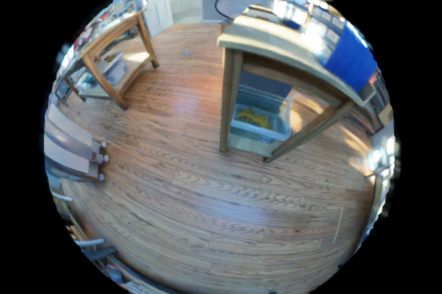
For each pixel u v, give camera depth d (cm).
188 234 70.7
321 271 41.7
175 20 234.7
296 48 19.6
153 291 30.1
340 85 16.7
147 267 54.4
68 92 111.9
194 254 64.5
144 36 86.5
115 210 72.1
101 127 101.5
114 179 82.3
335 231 62.7
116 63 82.8
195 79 122.5
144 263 55.8
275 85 67.4
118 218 69.7
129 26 60.8
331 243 57.7
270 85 68.8
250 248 66.6
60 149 30.3
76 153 47.0
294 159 91.5
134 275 37.1
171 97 113.2
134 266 51.9
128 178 83.7
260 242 68.2
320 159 91.1
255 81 70.0
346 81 16.7
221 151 93.0
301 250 61.5
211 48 149.9
